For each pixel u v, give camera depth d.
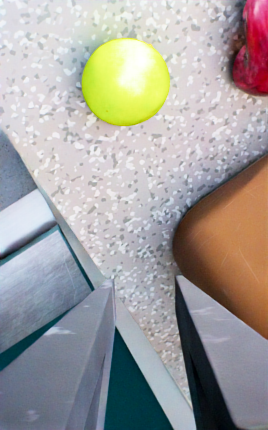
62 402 0.109
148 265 0.387
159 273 0.394
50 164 0.327
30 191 1.415
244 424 0.101
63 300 1.306
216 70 0.336
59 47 0.298
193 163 0.361
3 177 1.373
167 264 0.392
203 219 0.359
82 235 0.357
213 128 0.354
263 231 0.332
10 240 1.453
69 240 1.102
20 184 1.397
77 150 0.329
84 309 0.140
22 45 0.291
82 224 0.353
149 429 1.047
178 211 0.374
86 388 0.120
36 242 1.457
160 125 0.340
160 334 0.421
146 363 0.880
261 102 0.357
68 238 1.107
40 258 1.415
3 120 0.306
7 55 0.291
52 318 1.285
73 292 1.310
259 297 0.306
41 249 1.433
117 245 0.370
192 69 0.330
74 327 0.133
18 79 0.298
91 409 0.134
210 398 0.121
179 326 0.154
